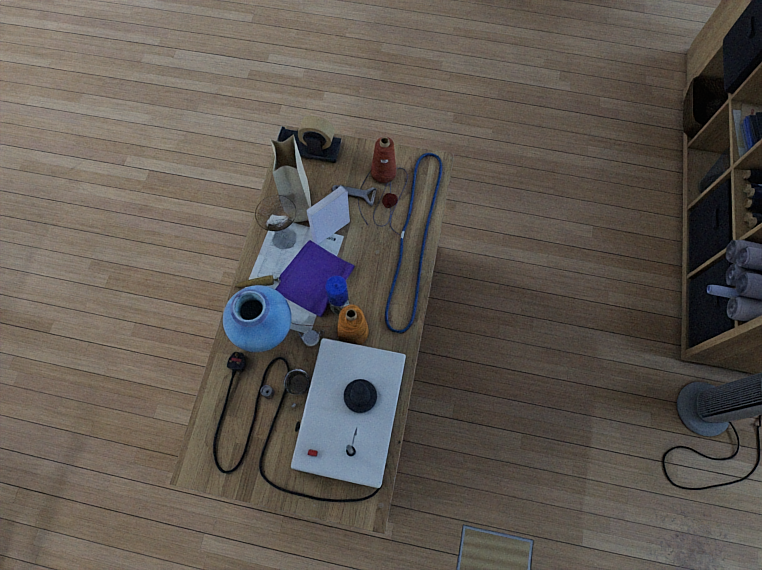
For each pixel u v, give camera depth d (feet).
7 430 7.459
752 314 6.237
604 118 9.095
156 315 8.005
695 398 7.395
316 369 4.892
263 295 4.675
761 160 6.932
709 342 6.964
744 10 7.433
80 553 6.921
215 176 8.796
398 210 5.740
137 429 7.448
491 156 8.863
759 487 7.089
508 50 9.608
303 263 5.530
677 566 6.786
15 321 7.998
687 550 6.847
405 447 7.328
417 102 9.244
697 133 8.395
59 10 10.077
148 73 9.532
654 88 9.297
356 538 6.952
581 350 7.751
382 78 9.426
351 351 4.944
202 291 8.124
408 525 6.997
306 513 4.742
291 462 4.889
